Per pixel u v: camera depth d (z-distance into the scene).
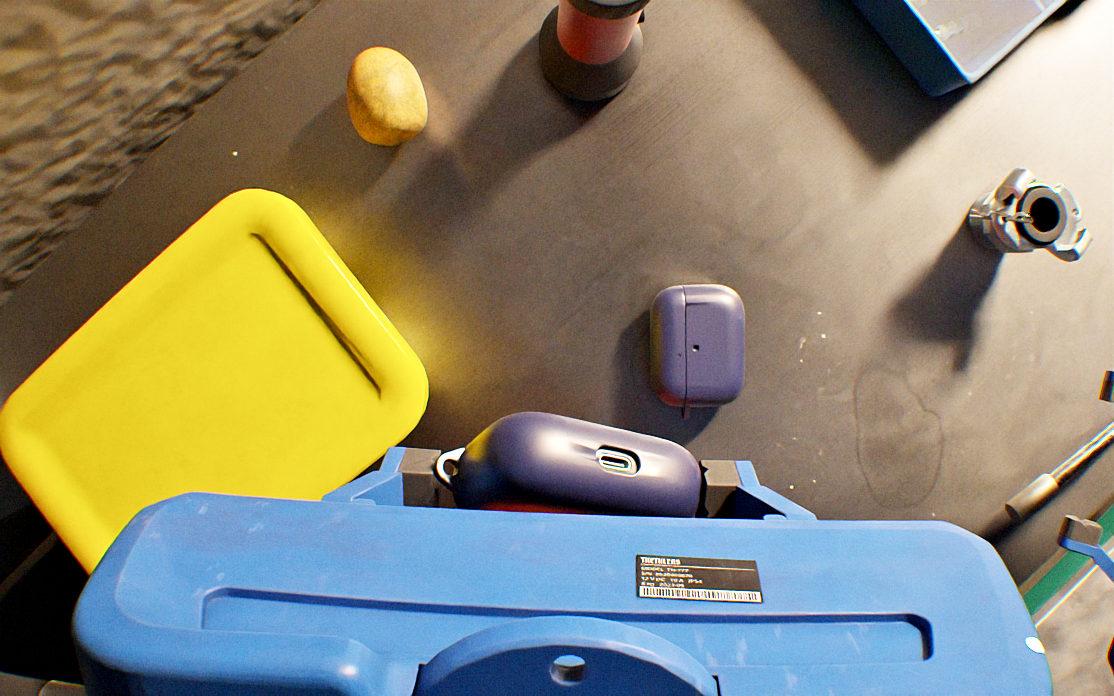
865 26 0.486
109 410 0.409
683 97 0.486
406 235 0.488
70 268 0.484
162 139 0.517
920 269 0.496
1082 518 0.510
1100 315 0.501
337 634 0.169
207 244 0.400
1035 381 0.503
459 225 0.488
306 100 0.481
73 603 1.408
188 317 0.406
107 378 0.407
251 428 0.411
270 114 0.481
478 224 0.488
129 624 0.150
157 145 0.518
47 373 0.402
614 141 0.487
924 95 0.489
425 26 0.480
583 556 0.193
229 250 0.405
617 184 0.489
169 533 0.190
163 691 0.143
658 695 0.150
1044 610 0.655
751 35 0.485
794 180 0.491
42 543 1.399
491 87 0.483
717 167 0.489
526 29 0.481
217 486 0.413
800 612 0.176
